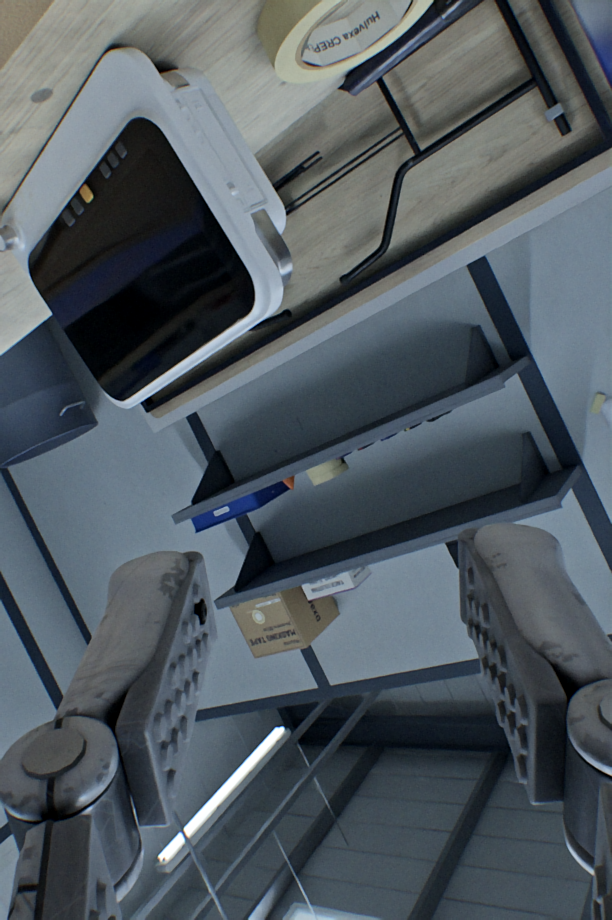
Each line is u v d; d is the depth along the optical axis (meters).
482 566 0.100
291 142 2.165
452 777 6.812
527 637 0.085
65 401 2.817
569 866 5.392
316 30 0.486
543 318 2.070
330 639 2.804
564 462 2.150
